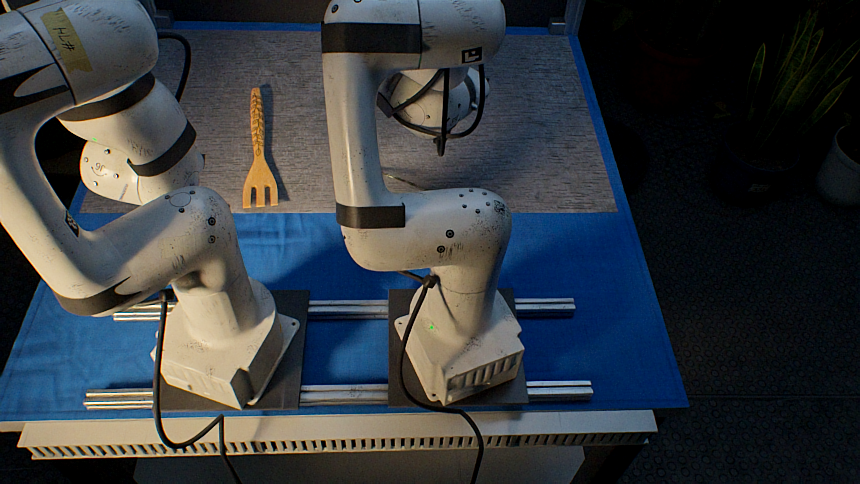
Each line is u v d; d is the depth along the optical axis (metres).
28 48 0.479
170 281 0.643
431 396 0.824
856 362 1.751
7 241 1.867
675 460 1.554
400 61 0.613
